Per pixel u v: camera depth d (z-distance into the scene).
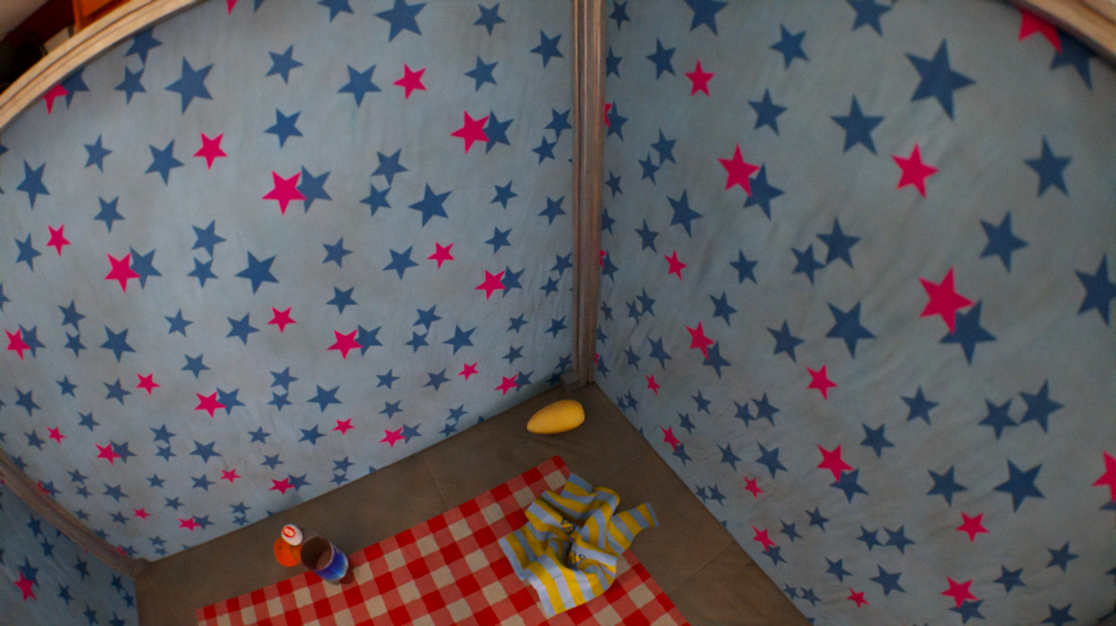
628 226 0.732
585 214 0.767
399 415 0.851
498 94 0.589
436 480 0.894
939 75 0.227
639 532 0.799
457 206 0.664
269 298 0.562
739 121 0.451
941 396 0.327
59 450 0.388
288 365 0.640
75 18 0.771
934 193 0.279
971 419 0.295
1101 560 0.116
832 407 0.474
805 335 0.482
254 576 0.677
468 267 0.744
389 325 0.718
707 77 0.460
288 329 0.608
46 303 0.309
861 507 0.461
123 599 0.495
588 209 0.764
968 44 0.188
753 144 0.448
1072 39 0.094
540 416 0.955
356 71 0.461
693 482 0.843
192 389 0.545
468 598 0.701
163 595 0.578
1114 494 0.119
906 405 0.371
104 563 0.495
